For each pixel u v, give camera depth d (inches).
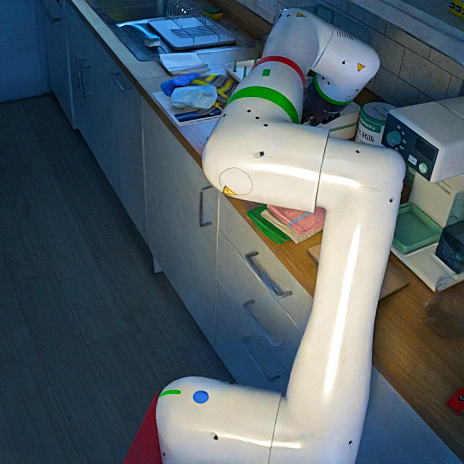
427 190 55.75
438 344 45.11
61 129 123.53
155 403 40.52
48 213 100.07
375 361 43.51
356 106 69.22
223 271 65.81
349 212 31.19
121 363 77.69
